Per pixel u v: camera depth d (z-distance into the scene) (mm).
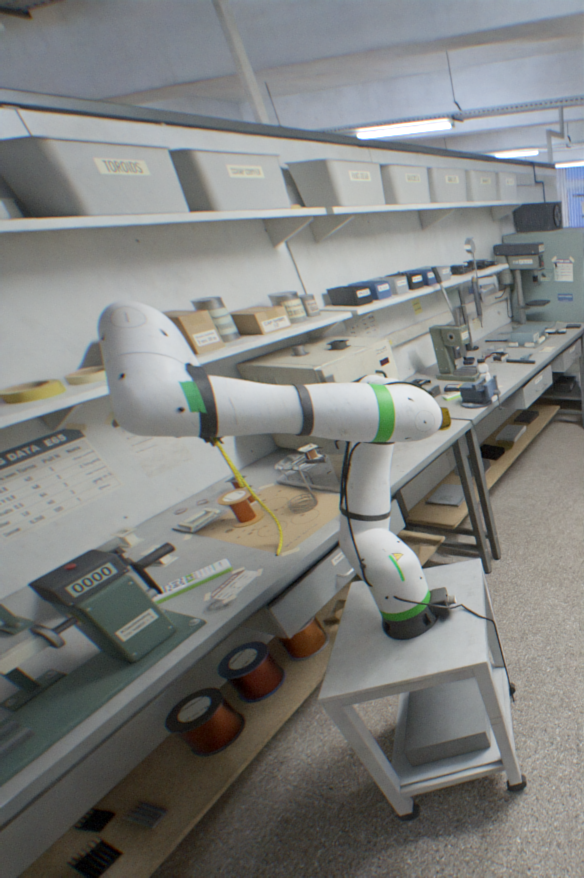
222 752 1515
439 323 2715
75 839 1321
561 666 1960
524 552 2616
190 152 1253
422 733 1411
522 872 1362
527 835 1441
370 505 1174
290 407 811
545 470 3407
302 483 1570
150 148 1159
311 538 1327
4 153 1011
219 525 1407
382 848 1432
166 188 1207
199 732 1450
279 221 1664
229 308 1612
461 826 1472
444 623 1231
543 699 1834
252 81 1609
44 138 979
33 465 1197
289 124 6383
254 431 793
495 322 3436
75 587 856
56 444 1234
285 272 1794
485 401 2131
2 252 1101
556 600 2287
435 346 2407
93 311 1271
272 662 1693
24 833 1283
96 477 1322
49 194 1050
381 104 5905
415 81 5651
